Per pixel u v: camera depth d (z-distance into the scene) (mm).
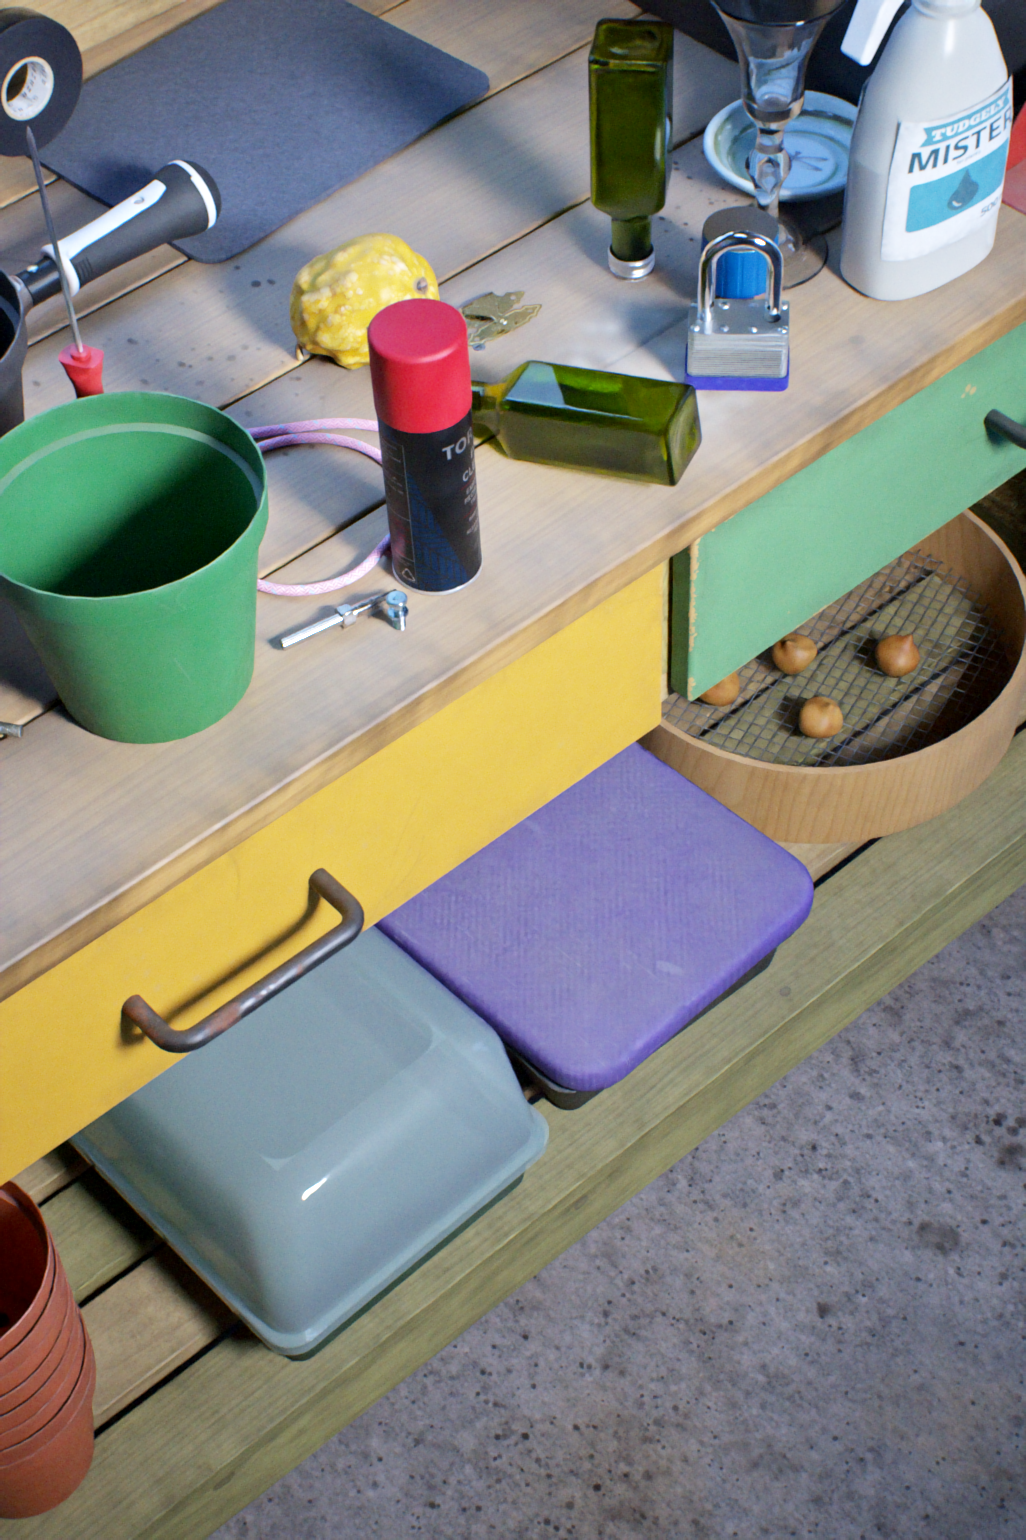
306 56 1423
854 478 1284
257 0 1464
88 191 1349
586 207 1325
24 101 1364
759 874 1709
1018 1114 1918
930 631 1964
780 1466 1739
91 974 1083
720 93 1387
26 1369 1354
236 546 1002
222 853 1069
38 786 1074
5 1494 1464
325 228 1324
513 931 1687
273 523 1176
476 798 1217
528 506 1175
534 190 1337
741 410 1212
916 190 1203
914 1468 1734
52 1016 1081
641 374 1232
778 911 1687
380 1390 1638
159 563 1127
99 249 1271
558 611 1137
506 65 1415
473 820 1228
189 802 1064
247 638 1073
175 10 1469
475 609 1132
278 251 1313
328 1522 1728
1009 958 2016
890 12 1129
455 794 1201
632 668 1245
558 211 1325
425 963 1681
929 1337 1799
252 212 1329
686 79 1398
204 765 1078
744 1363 1792
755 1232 1862
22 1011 1064
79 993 1085
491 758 1204
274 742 1084
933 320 1250
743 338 1194
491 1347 1810
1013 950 2021
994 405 1342
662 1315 1820
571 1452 1754
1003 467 1395
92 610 990
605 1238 1865
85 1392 1441
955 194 1218
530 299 1276
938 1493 1721
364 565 1145
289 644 1114
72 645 1023
